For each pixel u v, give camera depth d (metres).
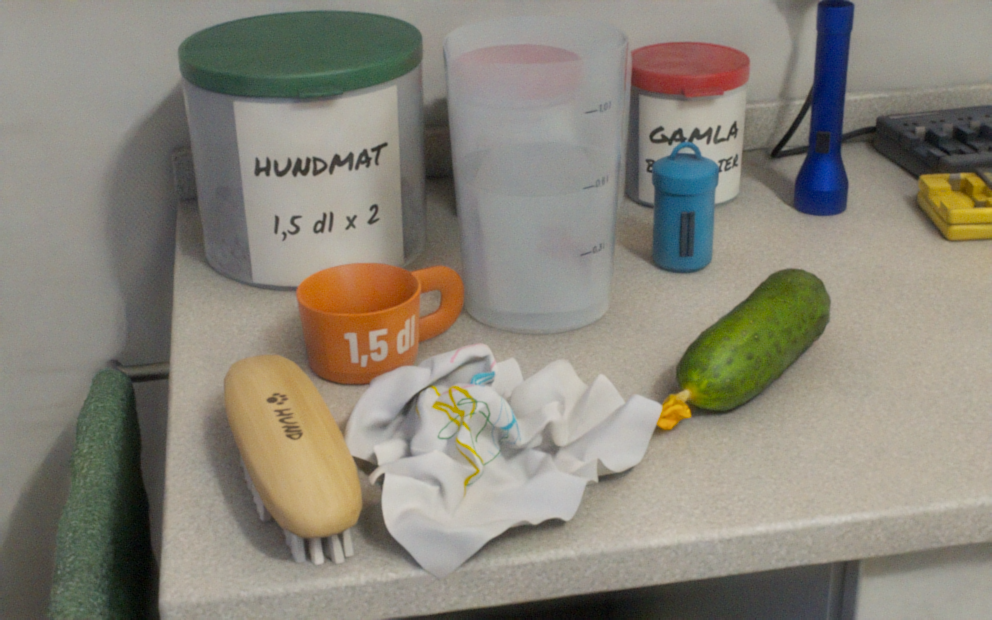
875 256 0.988
